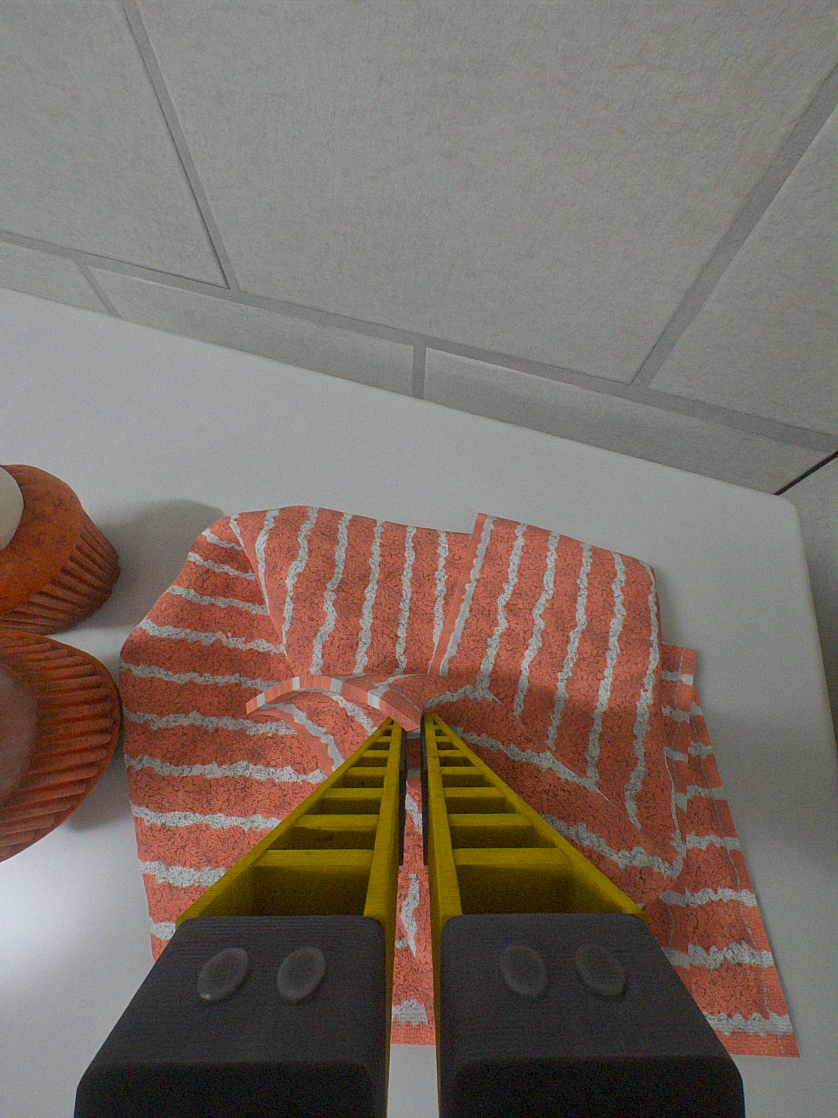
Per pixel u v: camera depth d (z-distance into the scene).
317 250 0.317
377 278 0.320
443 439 0.237
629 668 0.151
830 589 0.283
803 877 0.140
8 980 0.121
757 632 0.184
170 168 0.301
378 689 0.106
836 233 0.214
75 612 0.168
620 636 0.155
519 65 0.201
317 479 0.219
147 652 0.140
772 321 0.257
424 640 0.157
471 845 0.057
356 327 0.367
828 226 0.213
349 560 0.160
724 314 0.262
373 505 0.212
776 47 0.173
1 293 0.293
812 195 0.205
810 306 0.244
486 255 0.280
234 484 0.215
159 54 0.246
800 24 0.167
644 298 0.270
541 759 0.120
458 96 0.218
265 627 0.164
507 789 0.067
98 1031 0.117
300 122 0.251
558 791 0.117
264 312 0.387
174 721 0.139
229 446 0.229
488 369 0.356
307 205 0.291
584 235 0.251
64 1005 0.119
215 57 0.238
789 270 0.233
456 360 0.359
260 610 0.167
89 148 0.309
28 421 0.233
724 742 0.161
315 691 0.127
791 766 0.157
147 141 0.290
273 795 0.138
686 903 0.133
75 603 0.165
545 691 0.150
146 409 0.241
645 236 0.242
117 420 0.235
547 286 0.283
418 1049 0.117
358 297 0.340
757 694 0.171
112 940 0.126
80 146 0.310
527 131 0.220
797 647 0.182
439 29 0.200
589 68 0.195
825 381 0.275
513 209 0.252
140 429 0.233
